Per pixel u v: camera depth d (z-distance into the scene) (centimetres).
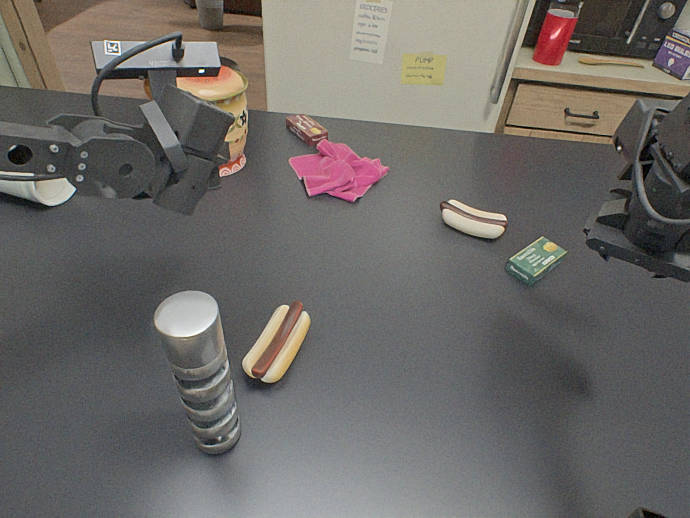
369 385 69.4
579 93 145.8
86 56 342.0
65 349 69.5
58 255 83.7
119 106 127.5
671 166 43.2
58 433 60.1
